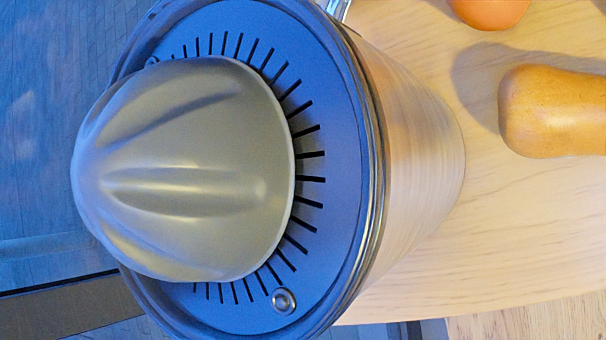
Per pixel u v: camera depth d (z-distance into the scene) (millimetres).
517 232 260
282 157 140
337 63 127
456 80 282
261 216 136
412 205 162
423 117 182
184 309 185
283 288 150
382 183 123
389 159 125
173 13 175
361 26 323
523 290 257
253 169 131
